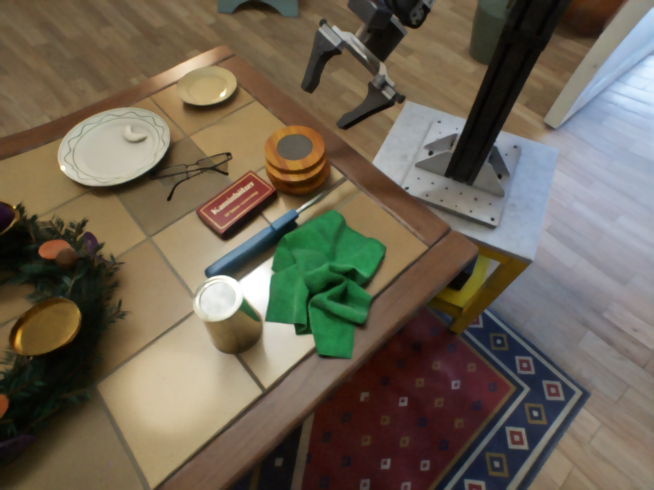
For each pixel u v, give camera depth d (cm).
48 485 43.6
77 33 185.2
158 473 43.6
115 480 43.4
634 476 96.1
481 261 107.3
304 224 58.7
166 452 44.7
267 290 55.4
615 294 119.4
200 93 76.3
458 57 181.0
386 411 100.8
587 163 147.5
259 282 56.0
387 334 52.4
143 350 50.9
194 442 45.3
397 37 52.2
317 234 57.2
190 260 57.8
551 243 128.7
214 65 82.3
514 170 82.1
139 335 51.8
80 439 45.4
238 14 197.5
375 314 53.7
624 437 99.7
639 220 133.9
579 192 140.1
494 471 94.1
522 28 51.9
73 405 44.5
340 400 102.0
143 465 44.0
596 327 113.8
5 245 52.6
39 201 63.0
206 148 69.6
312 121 73.5
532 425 99.5
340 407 101.2
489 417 100.3
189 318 53.1
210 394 48.1
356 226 61.3
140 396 47.8
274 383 49.0
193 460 44.4
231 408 47.3
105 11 195.3
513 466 94.7
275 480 92.5
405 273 57.1
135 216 61.7
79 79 168.8
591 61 132.7
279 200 63.8
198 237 59.9
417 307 54.6
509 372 106.3
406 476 93.3
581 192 140.1
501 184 78.0
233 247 59.0
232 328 45.0
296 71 173.9
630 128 157.1
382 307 54.2
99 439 45.4
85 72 171.4
